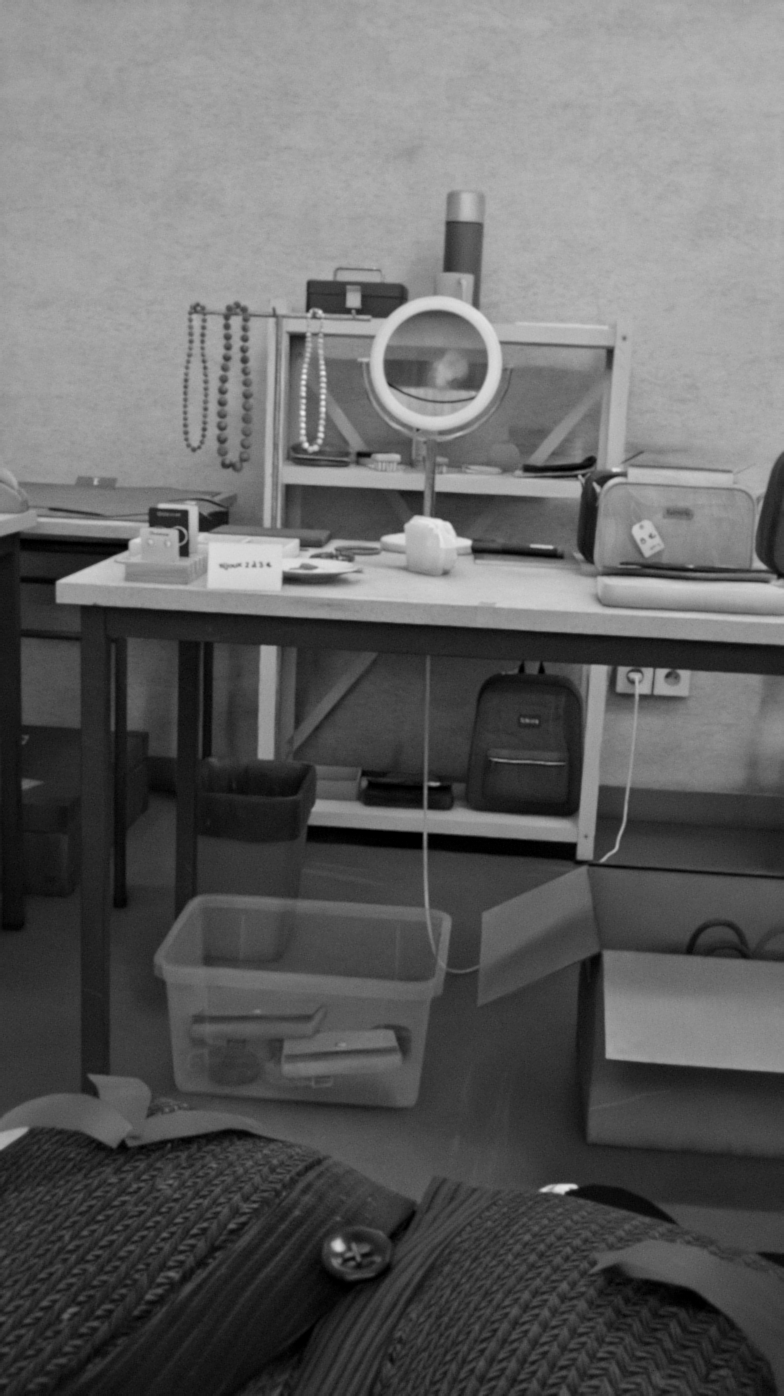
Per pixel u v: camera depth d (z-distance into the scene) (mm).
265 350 3303
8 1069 2106
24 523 2444
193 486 3381
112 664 3485
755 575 1752
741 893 2249
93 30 3186
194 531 1828
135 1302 273
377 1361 243
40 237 3288
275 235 3248
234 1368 261
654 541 1926
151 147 3229
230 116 3202
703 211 3170
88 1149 307
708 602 1701
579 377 3263
